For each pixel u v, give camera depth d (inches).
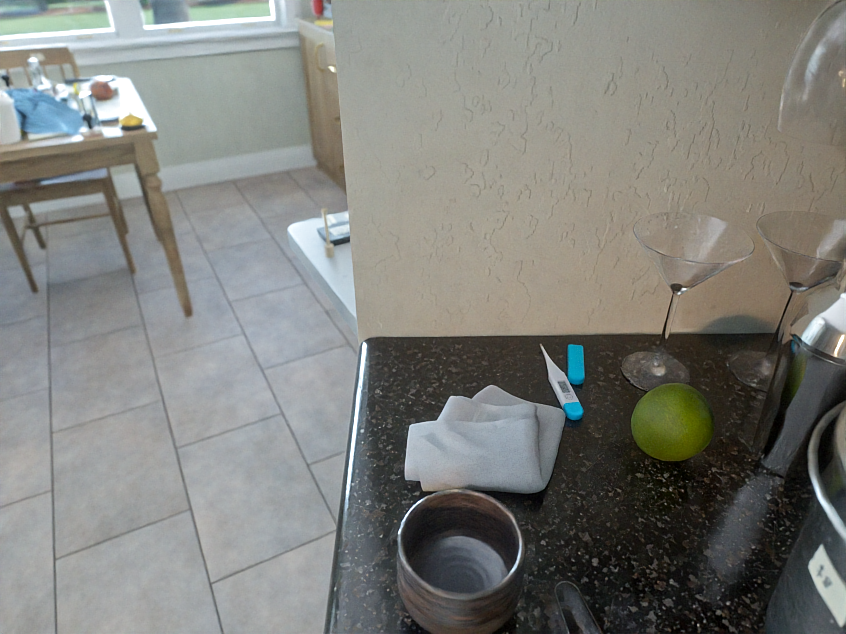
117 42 119.17
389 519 20.63
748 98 23.50
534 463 21.37
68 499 65.95
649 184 25.42
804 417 20.32
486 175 25.07
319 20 127.49
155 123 130.72
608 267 27.65
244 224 123.48
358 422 24.63
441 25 21.85
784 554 19.49
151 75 125.85
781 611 16.26
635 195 25.69
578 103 23.49
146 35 123.93
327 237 49.70
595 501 21.24
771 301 28.87
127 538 61.85
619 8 21.64
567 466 22.58
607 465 22.62
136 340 90.27
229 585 57.54
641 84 23.13
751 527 20.34
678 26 22.01
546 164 24.85
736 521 20.54
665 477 22.14
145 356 87.04
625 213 26.15
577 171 25.05
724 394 25.92
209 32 129.21
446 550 18.85
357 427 24.41
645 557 19.41
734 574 18.91
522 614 17.84
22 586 57.48
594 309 28.94
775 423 21.41
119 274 106.61
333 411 77.47
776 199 25.91
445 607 15.63
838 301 18.68
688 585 18.60
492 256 27.22
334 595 18.53
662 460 22.39
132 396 79.89
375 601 18.18
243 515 64.19
